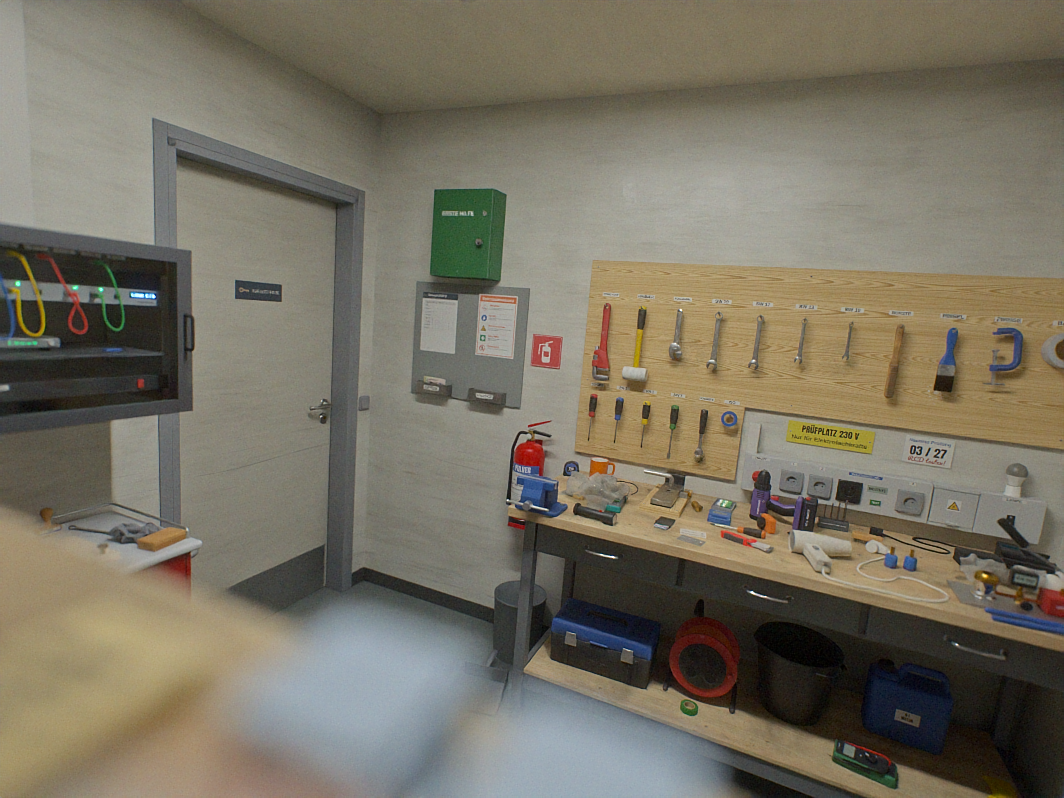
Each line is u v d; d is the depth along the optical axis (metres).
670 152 2.297
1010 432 1.918
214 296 2.282
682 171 2.285
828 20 1.683
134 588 0.341
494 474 2.799
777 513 2.081
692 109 2.245
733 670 1.970
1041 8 1.539
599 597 2.634
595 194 2.442
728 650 1.970
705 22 1.751
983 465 1.975
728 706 2.032
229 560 2.520
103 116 1.745
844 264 2.085
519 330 2.645
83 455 1.824
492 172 2.632
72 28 1.643
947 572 1.767
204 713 0.245
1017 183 1.858
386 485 3.090
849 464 2.147
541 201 2.548
